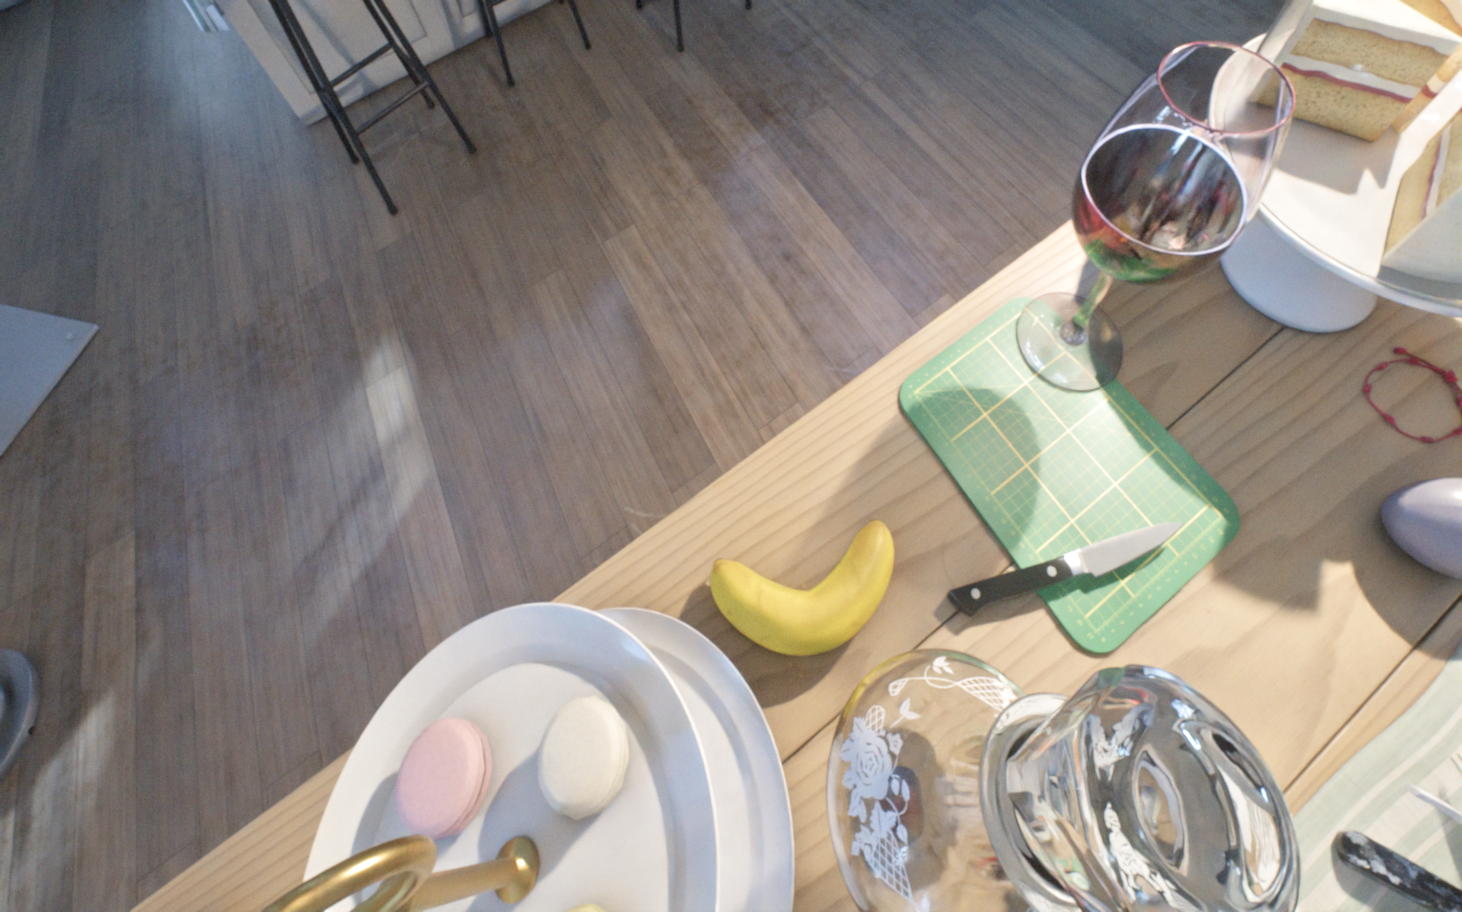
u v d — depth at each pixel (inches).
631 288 63.09
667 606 18.16
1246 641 16.09
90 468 60.21
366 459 57.17
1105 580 17.02
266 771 45.66
